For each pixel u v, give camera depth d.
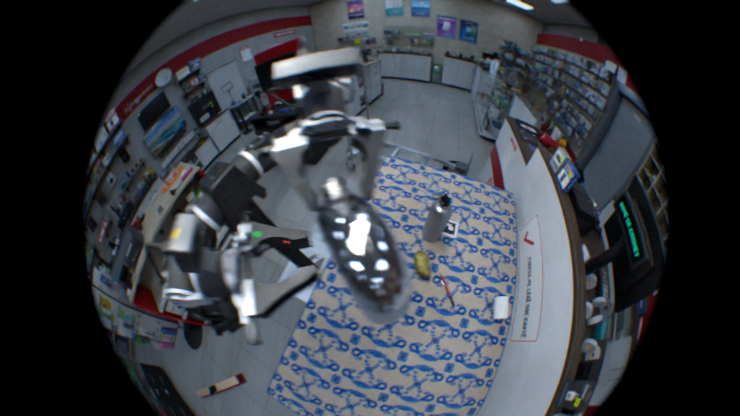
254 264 1.471
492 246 0.648
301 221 1.708
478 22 2.072
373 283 0.141
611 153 0.701
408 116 2.772
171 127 1.502
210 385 0.693
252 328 0.131
